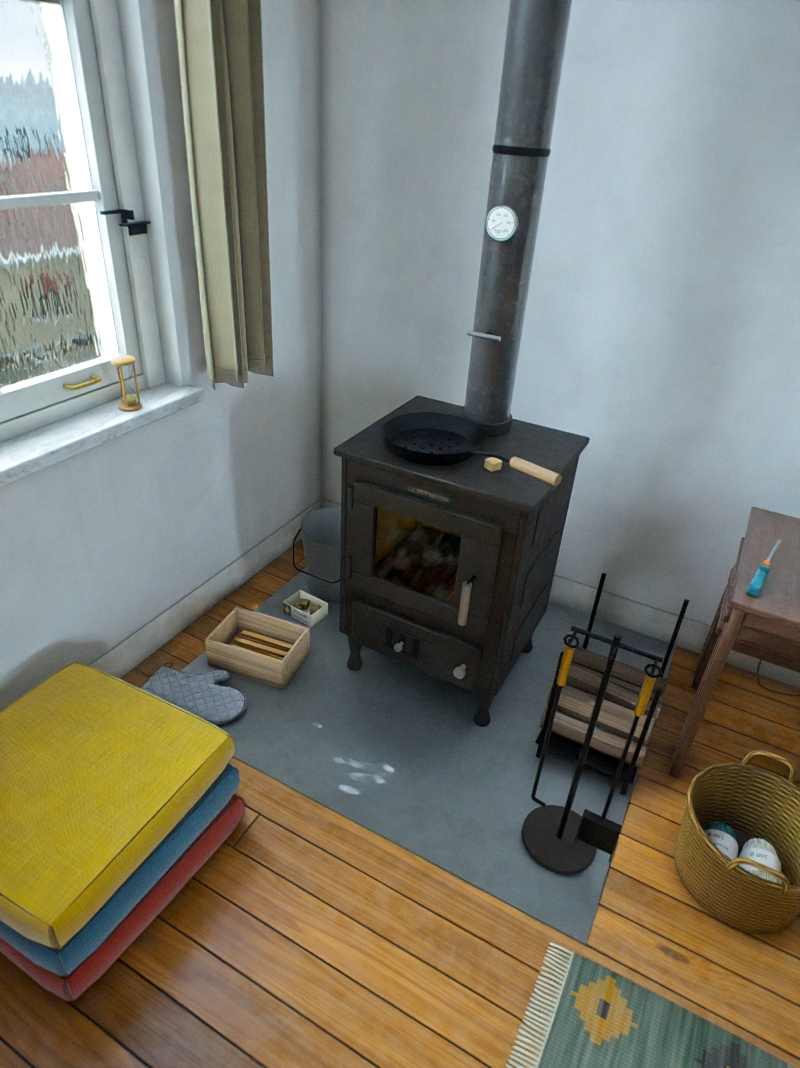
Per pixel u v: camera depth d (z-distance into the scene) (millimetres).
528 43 1331
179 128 1589
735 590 1516
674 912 1466
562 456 1680
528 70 1352
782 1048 1260
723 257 1679
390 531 1948
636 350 1873
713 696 2025
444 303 2080
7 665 1610
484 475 1570
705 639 2151
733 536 1971
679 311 1779
